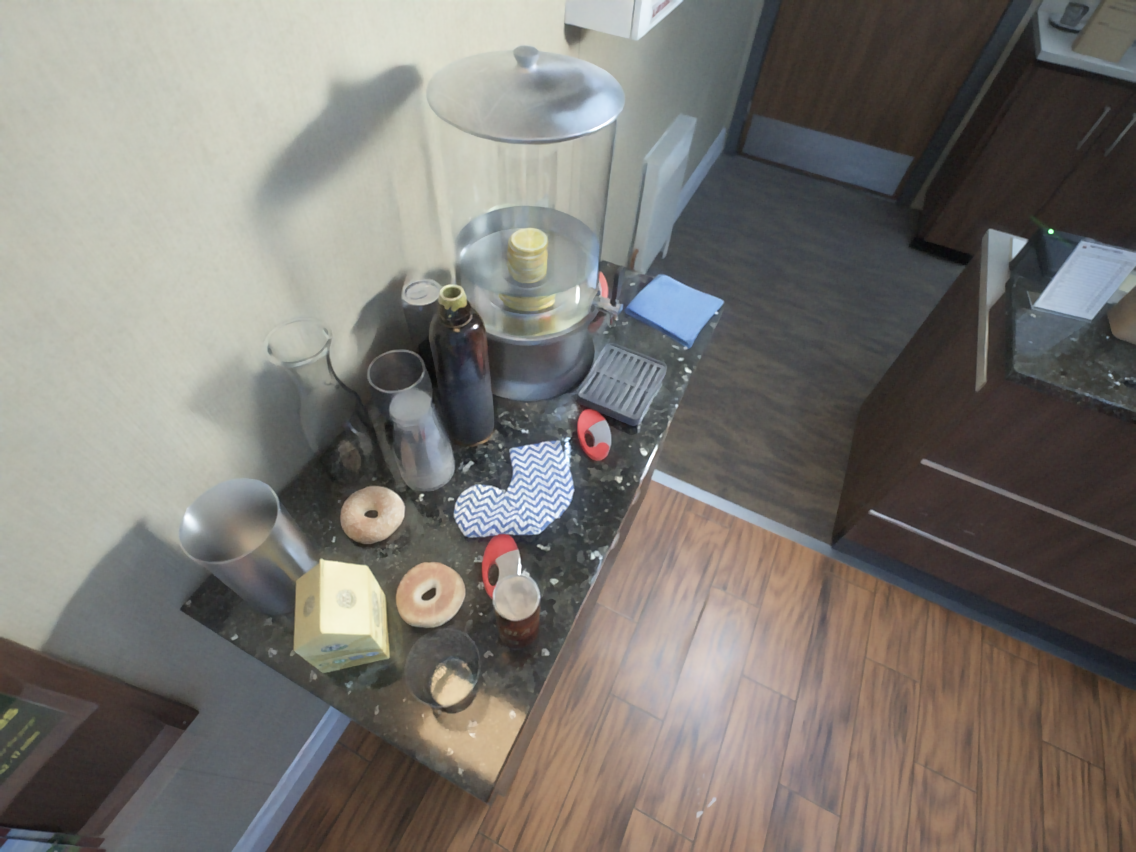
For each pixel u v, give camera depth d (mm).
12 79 391
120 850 814
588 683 1478
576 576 763
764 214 2831
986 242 1480
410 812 1291
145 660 717
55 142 428
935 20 2387
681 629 1574
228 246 598
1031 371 1043
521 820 1293
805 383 2155
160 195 514
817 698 1482
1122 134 1998
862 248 2702
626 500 837
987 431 1185
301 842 1248
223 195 570
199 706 853
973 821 1335
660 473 1878
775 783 1362
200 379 631
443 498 823
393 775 1332
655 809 1318
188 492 677
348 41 635
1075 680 1542
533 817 1297
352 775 1328
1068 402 1061
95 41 426
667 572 1673
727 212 2823
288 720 1132
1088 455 1120
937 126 2649
